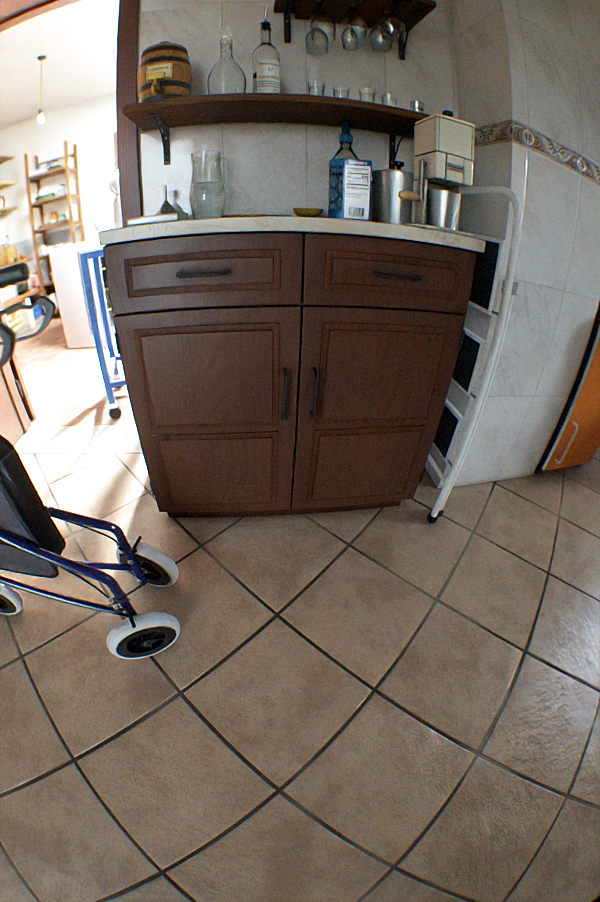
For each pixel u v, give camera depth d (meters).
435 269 0.650
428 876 0.186
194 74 0.665
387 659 0.688
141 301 0.681
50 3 0.466
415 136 0.584
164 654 0.717
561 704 0.445
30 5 0.432
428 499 1.158
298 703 0.613
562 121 0.470
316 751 0.508
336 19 0.533
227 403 0.819
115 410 1.629
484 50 0.455
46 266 3.409
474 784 0.358
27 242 3.208
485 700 0.535
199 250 0.631
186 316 0.706
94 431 1.562
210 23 0.558
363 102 0.588
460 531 1.017
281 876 0.246
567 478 1.168
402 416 0.860
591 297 0.773
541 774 0.309
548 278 0.754
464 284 0.673
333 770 0.464
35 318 3.393
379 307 0.722
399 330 0.734
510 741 0.420
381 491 1.011
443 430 0.991
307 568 0.949
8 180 2.732
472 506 1.107
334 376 0.790
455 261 0.644
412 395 0.826
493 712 0.501
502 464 1.162
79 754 0.457
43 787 0.356
